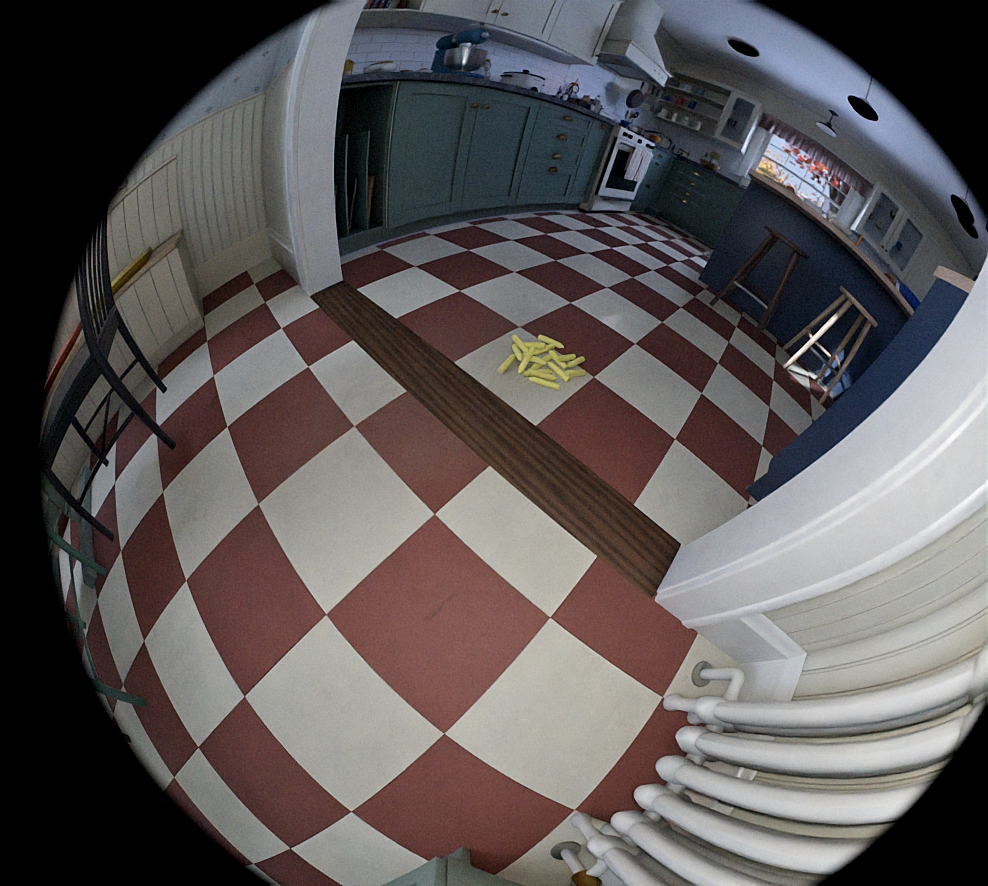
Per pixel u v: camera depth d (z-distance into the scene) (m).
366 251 1.138
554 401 0.845
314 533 0.522
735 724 0.344
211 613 0.345
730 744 0.268
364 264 1.067
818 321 1.306
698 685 0.516
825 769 0.110
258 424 0.598
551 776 0.379
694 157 2.460
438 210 1.238
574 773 0.388
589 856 0.257
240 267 0.905
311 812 0.188
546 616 0.555
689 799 0.268
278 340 0.753
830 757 0.116
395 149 0.782
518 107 0.942
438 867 0.153
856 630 0.292
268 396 0.645
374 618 0.476
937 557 0.149
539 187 1.600
